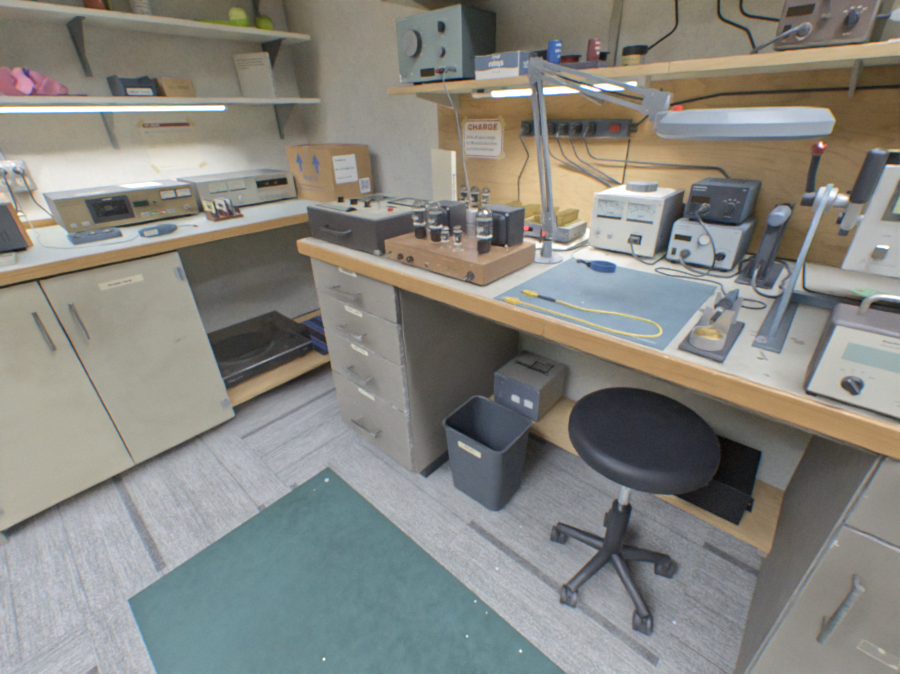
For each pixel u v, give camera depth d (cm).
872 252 53.0
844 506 61.8
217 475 159.4
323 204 131.6
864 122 88.9
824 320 75.9
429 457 150.9
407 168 189.0
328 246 127.8
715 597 115.2
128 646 108.0
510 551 128.8
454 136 161.6
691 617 110.8
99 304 133.5
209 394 168.9
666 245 115.1
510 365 162.9
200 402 167.1
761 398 59.0
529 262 105.3
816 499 80.9
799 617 69.8
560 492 148.2
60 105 143.9
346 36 184.2
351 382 151.7
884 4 82.5
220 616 113.7
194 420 167.5
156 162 185.7
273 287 244.5
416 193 191.0
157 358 150.7
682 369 65.1
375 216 115.0
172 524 140.4
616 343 71.1
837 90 89.2
